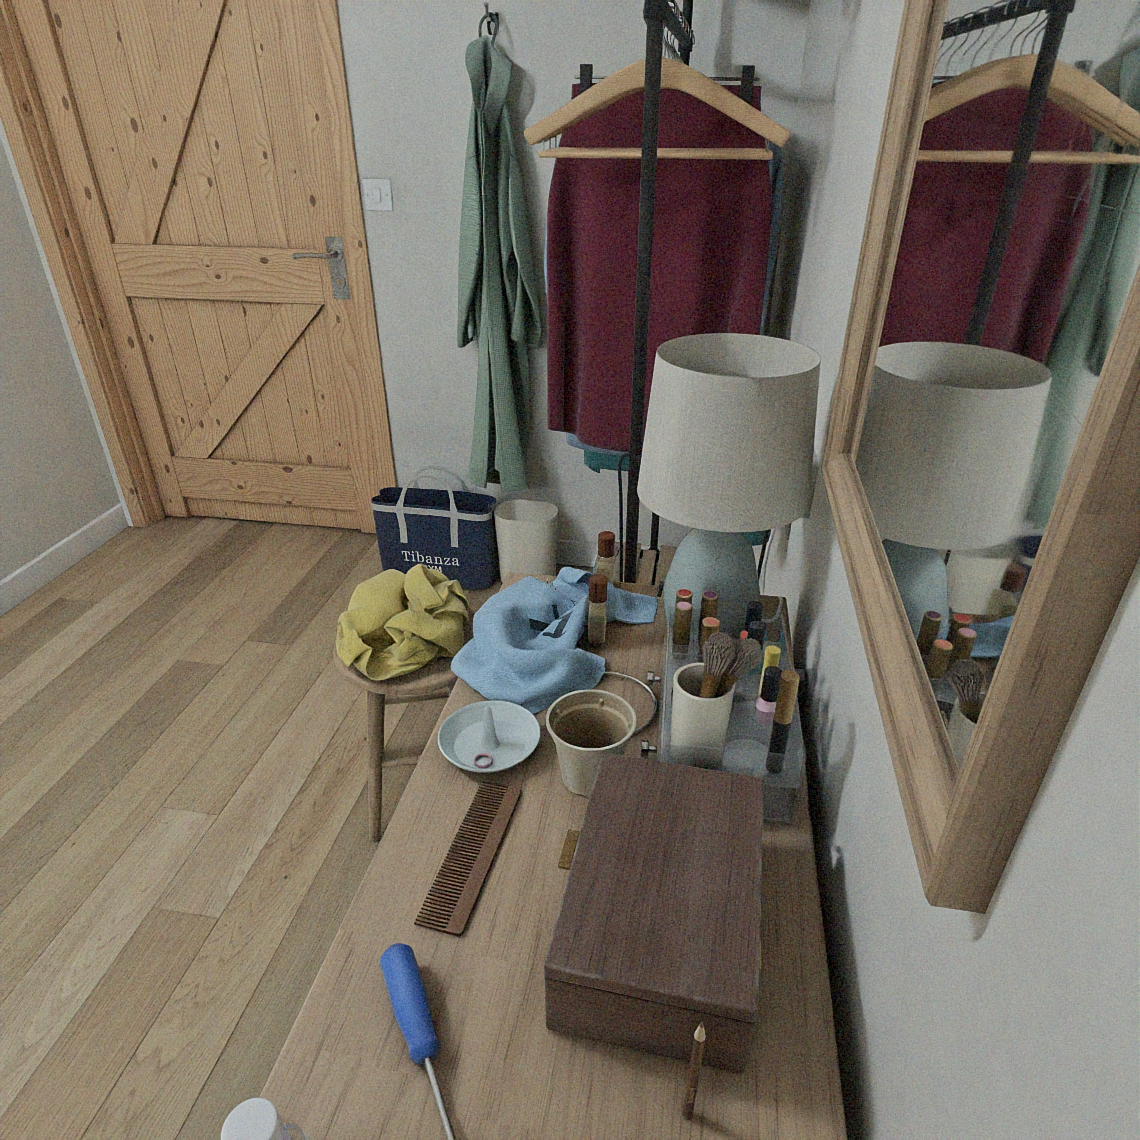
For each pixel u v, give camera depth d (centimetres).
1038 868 35.7
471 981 66.1
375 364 257.5
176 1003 146.0
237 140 240.3
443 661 161.4
